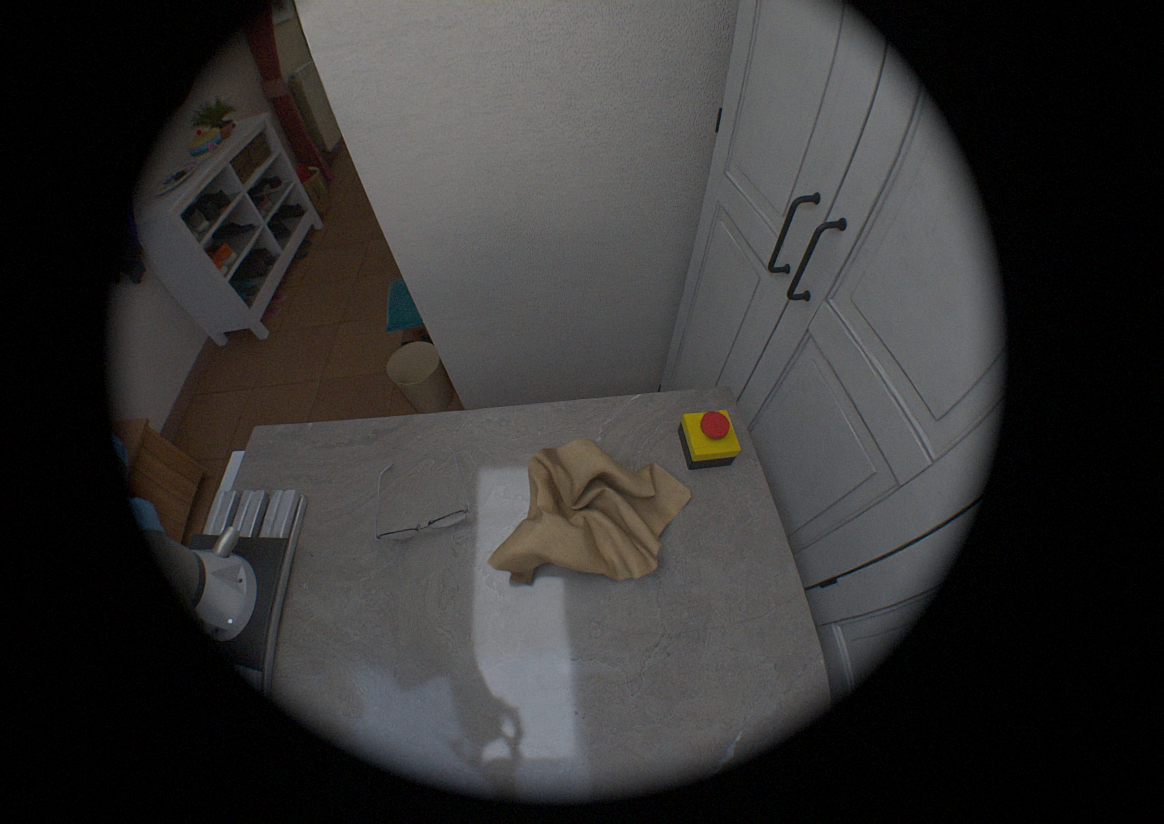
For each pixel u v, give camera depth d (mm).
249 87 2465
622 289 1173
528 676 437
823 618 587
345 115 733
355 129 756
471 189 890
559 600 491
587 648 453
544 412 674
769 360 719
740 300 812
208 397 1883
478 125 784
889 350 437
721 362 944
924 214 358
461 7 621
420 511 578
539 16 646
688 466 587
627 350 1398
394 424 679
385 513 578
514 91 742
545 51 692
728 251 836
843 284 510
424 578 517
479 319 1207
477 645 461
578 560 461
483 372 1410
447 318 1190
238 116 2369
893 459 437
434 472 617
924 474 388
